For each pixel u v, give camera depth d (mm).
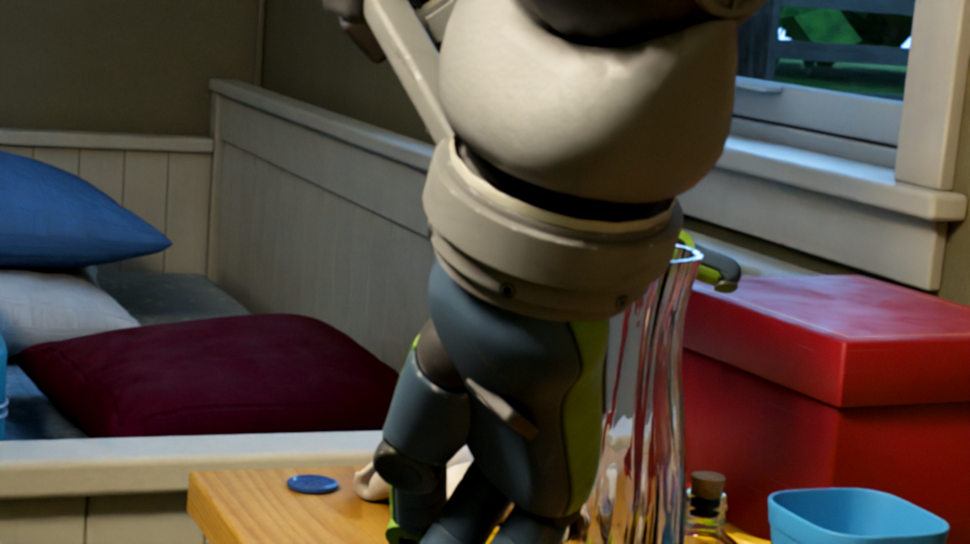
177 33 3067
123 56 3040
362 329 2344
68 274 2379
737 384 1040
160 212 3072
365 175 2318
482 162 428
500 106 412
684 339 1080
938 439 992
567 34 410
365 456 1147
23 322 2263
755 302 1044
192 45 3080
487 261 425
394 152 2171
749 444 1029
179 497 1124
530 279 423
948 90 1285
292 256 2661
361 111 2600
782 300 1059
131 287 2888
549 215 419
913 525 750
